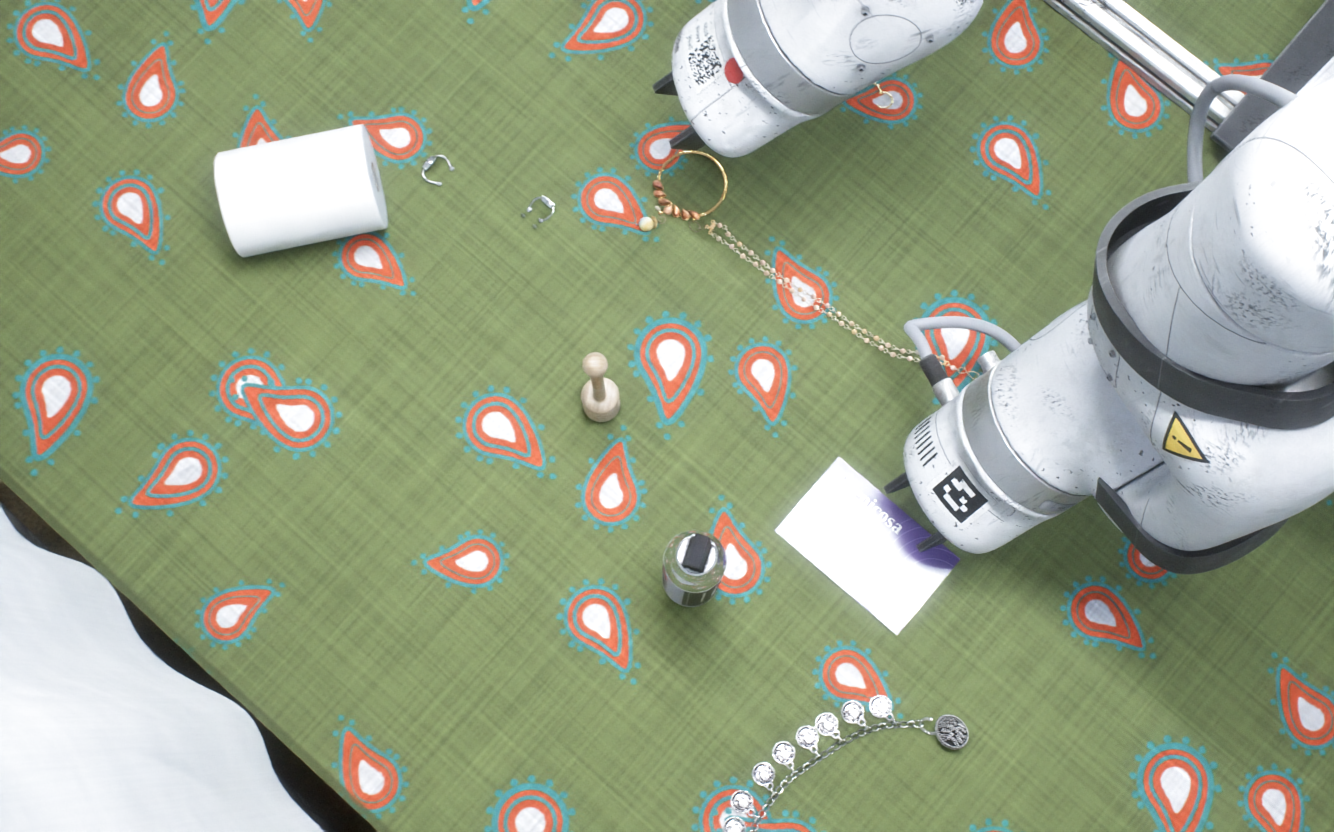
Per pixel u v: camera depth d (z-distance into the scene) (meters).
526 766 0.827
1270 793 0.825
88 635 0.755
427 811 0.823
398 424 0.863
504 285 0.879
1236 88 0.623
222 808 0.690
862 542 0.850
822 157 0.894
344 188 0.832
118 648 0.785
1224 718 0.833
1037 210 0.888
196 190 0.889
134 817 0.573
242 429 0.862
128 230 0.885
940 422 0.781
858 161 0.893
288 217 0.835
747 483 0.857
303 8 0.911
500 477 0.857
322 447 0.861
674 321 0.875
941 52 0.906
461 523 0.852
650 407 0.865
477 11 0.911
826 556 0.848
